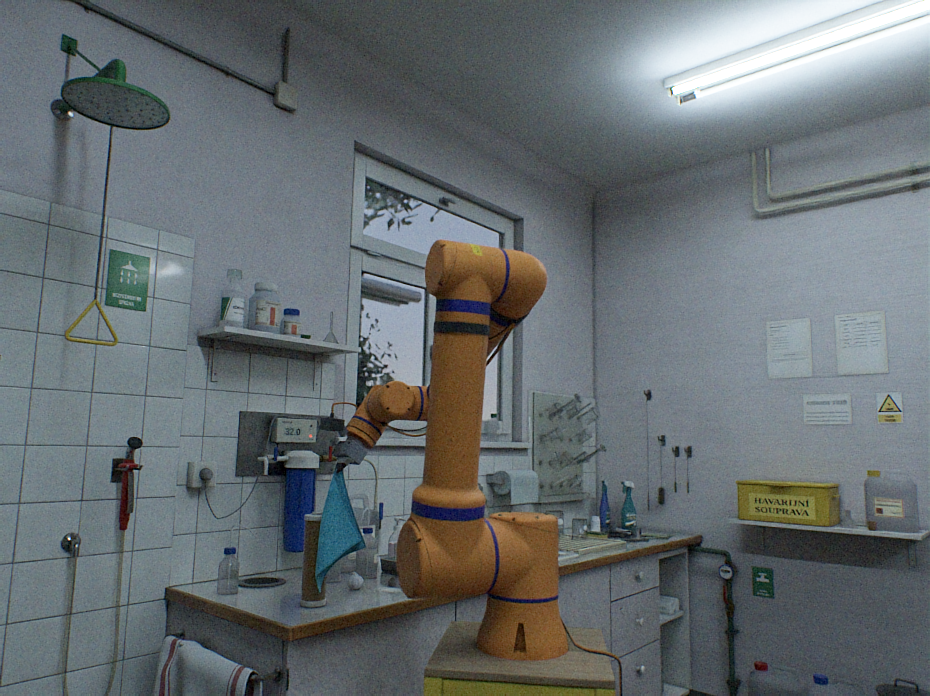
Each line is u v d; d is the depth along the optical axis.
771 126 3.308
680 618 3.489
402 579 1.412
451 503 1.353
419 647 1.981
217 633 1.849
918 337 3.050
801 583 3.247
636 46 2.674
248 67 2.410
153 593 2.016
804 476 3.292
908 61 2.738
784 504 3.111
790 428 3.359
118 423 1.975
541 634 1.403
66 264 1.899
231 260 2.303
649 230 3.991
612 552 2.916
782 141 3.464
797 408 3.348
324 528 1.825
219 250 2.271
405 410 1.815
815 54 2.607
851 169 3.312
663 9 2.446
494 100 3.114
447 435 1.375
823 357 3.298
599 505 3.999
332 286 2.628
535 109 3.189
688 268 3.805
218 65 2.299
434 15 2.507
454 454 1.374
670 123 3.299
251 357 2.325
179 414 2.117
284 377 2.421
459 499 1.360
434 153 3.145
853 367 3.204
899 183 3.115
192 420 2.148
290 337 2.251
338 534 1.838
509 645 1.393
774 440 3.401
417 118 3.072
